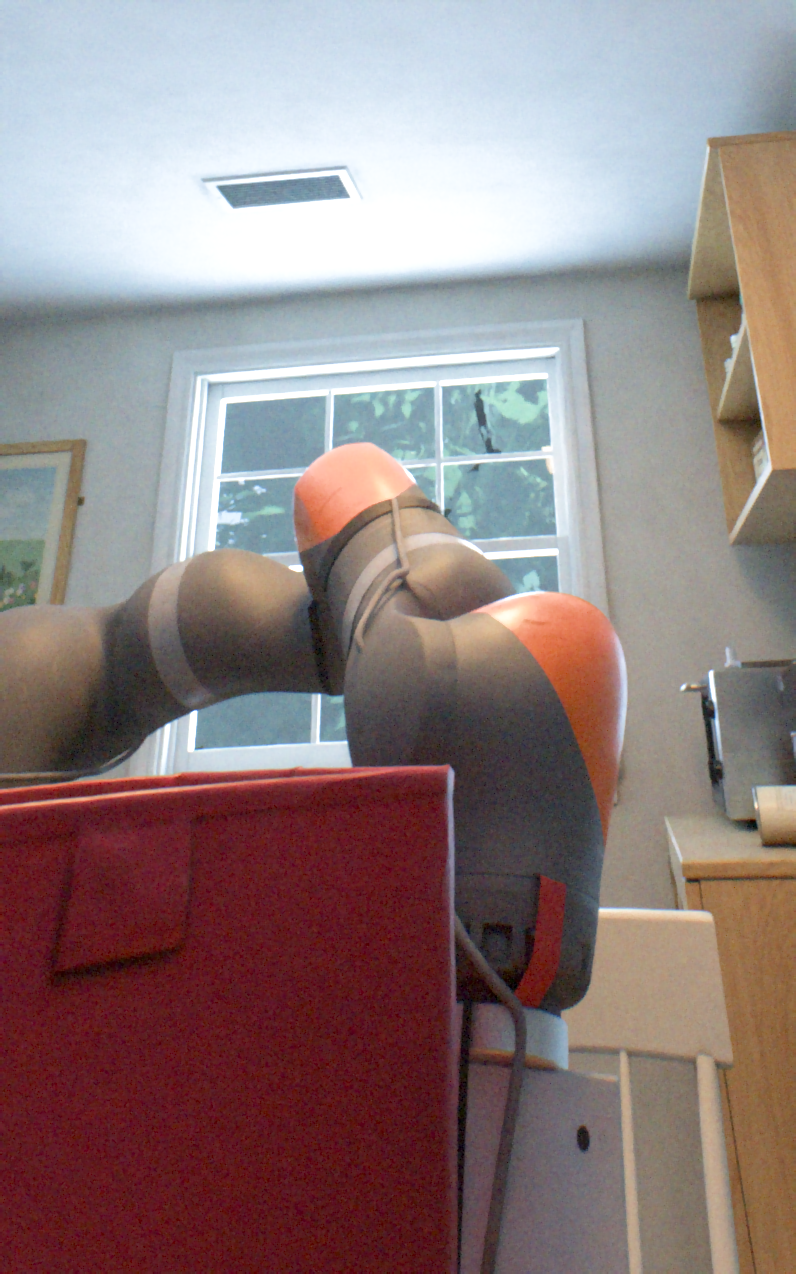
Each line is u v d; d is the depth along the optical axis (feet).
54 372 10.224
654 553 8.930
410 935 1.392
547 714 2.076
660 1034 3.285
